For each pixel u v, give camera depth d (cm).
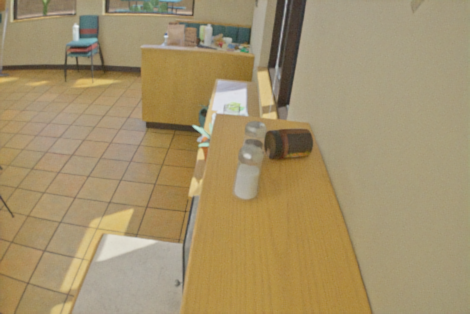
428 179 30.4
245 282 40.9
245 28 487.7
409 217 33.3
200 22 483.0
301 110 96.3
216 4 480.8
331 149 64.9
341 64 62.1
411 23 34.5
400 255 33.9
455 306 21.8
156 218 250.5
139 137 352.8
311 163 67.5
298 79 104.3
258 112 227.9
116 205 257.0
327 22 73.3
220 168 62.6
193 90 345.2
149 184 285.4
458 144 25.6
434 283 26.1
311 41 89.1
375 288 38.5
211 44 429.5
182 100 351.1
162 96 349.0
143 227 240.4
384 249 38.1
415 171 33.2
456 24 24.9
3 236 206.1
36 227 221.8
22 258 194.1
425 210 30.3
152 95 348.5
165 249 108.7
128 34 504.7
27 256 196.8
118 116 391.1
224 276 41.4
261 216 52.2
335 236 49.6
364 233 44.9
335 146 62.6
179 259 105.8
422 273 28.7
